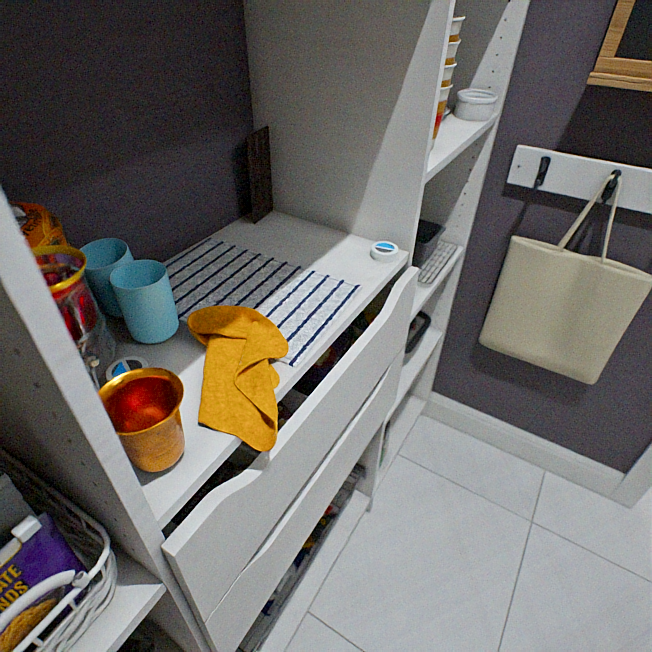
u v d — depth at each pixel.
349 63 0.713
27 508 0.435
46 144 0.564
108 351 0.617
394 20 0.648
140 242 0.738
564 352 1.283
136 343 0.631
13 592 0.390
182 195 0.780
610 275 1.101
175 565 0.464
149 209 0.731
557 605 1.290
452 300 1.426
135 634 0.783
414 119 0.708
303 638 1.209
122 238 0.706
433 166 0.802
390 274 0.796
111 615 0.469
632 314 1.125
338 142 0.798
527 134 1.081
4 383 0.363
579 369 1.281
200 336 0.641
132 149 0.668
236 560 0.586
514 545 1.416
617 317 1.143
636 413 1.333
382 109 0.725
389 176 0.782
